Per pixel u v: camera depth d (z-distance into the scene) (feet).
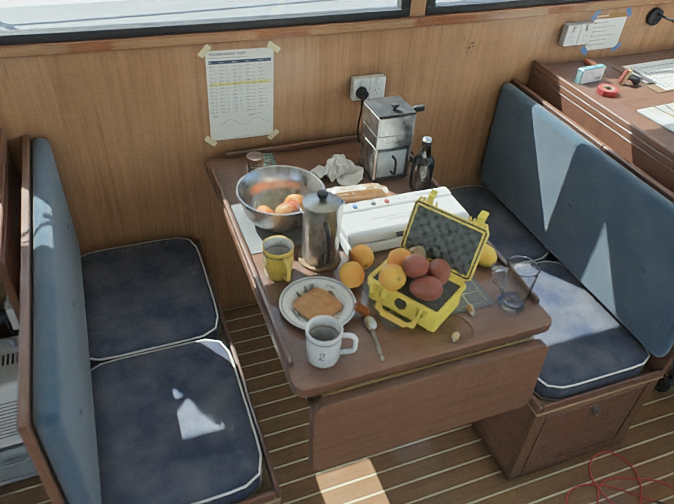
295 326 4.734
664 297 5.678
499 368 4.834
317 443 4.533
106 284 6.360
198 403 5.290
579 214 6.520
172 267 6.620
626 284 6.084
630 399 6.275
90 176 6.260
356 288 5.108
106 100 5.836
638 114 6.540
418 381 4.530
